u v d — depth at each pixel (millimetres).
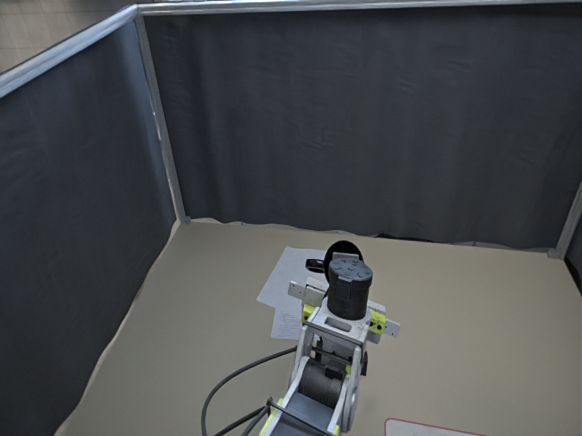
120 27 992
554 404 815
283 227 1732
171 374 933
